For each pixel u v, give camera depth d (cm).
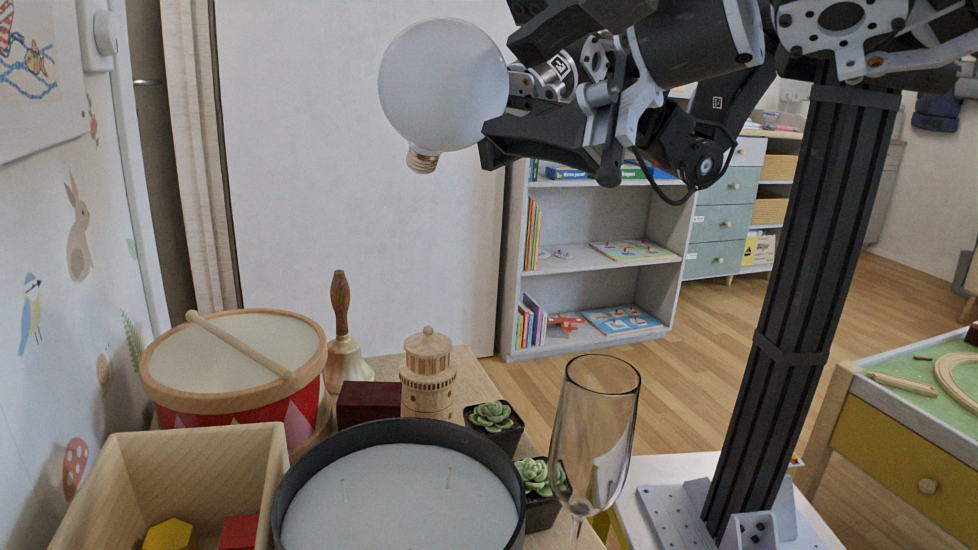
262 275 162.6
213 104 145.2
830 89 47.8
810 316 53.7
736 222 270.0
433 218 176.7
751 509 63.9
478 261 188.7
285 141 151.1
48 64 37.9
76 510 30.6
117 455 37.5
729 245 274.0
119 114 58.2
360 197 165.2
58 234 41.6
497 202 183.1
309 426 55.3
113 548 34.8
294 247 163.2
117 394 52.7
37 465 33.8
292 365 53.3
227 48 136.7
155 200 171.4
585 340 209.7
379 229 171.2
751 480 63.0
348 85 151.9
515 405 176.7
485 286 193.5
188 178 149.7
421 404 47.1
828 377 201.1
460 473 37.5
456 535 32.1
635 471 82.1
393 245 175.0
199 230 156.0
